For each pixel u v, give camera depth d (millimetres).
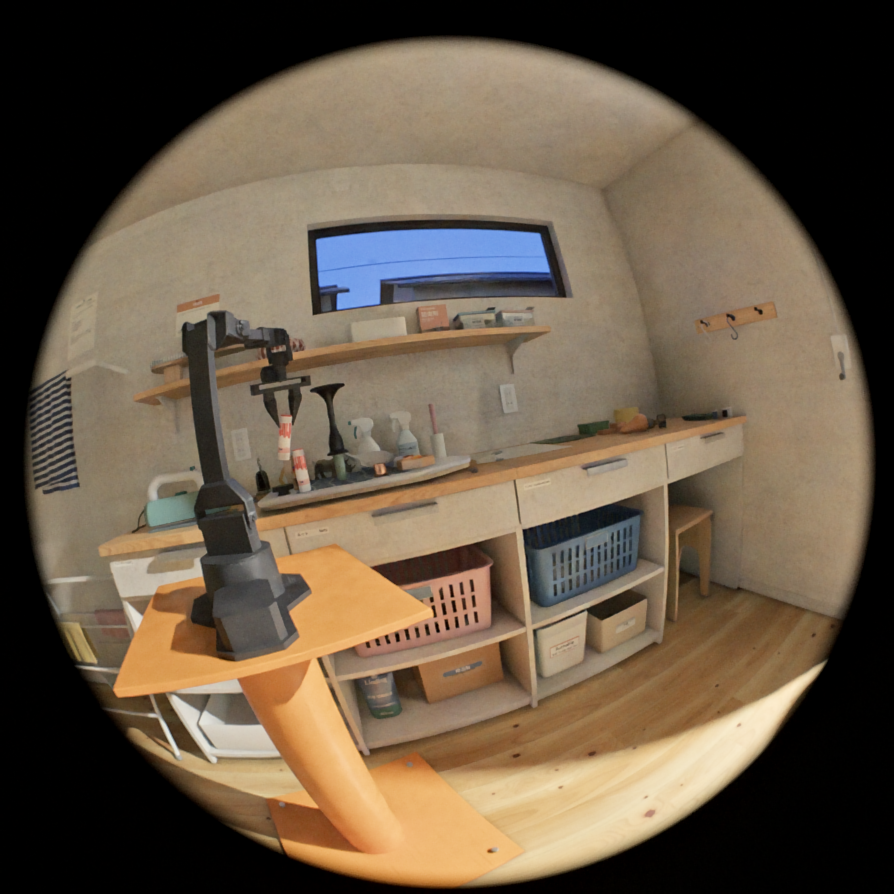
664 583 1251
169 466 1253
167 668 305
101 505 1143
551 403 1694
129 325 1141
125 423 1175
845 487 825
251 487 1363
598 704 1050
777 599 1184
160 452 1238
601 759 789
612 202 1736
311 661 533
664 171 1274
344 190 1375
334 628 422
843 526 834
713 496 1573
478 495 1001
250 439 1353
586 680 1204
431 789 787
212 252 1234
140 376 1185
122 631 966
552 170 1585
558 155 1429
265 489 1260
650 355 1862
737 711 728
